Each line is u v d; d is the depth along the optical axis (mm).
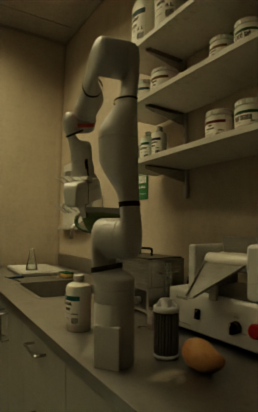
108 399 590
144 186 1643
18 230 2470
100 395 669
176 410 510
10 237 2433
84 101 850
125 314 684
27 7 2242
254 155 1097
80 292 926
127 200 684
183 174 1367
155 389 584
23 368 1206
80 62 2450
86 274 2128
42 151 2605
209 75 1019
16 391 1303
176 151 1050
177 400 543
